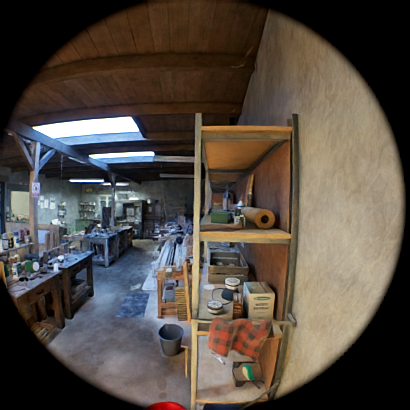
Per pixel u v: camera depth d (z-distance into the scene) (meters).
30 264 2.061
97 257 4.945
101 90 1.828
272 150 0.960
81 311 2.703
